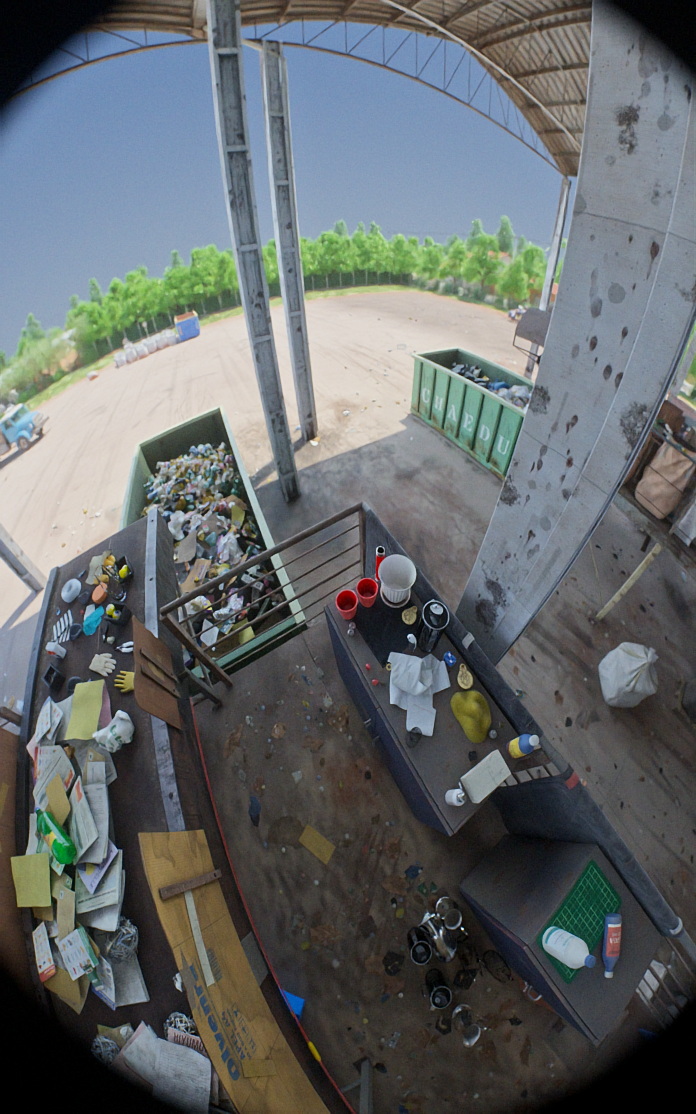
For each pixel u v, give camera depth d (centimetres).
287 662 214.7
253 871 123.9
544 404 73.8
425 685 110.9
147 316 3010.8
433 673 114.8
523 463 88.8
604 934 42.1
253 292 393.3
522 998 66.6
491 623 134.0
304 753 172.7
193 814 90.0
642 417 49.1
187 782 98.9
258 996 47.6
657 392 43.7
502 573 116.3
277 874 124.2
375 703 109.4
